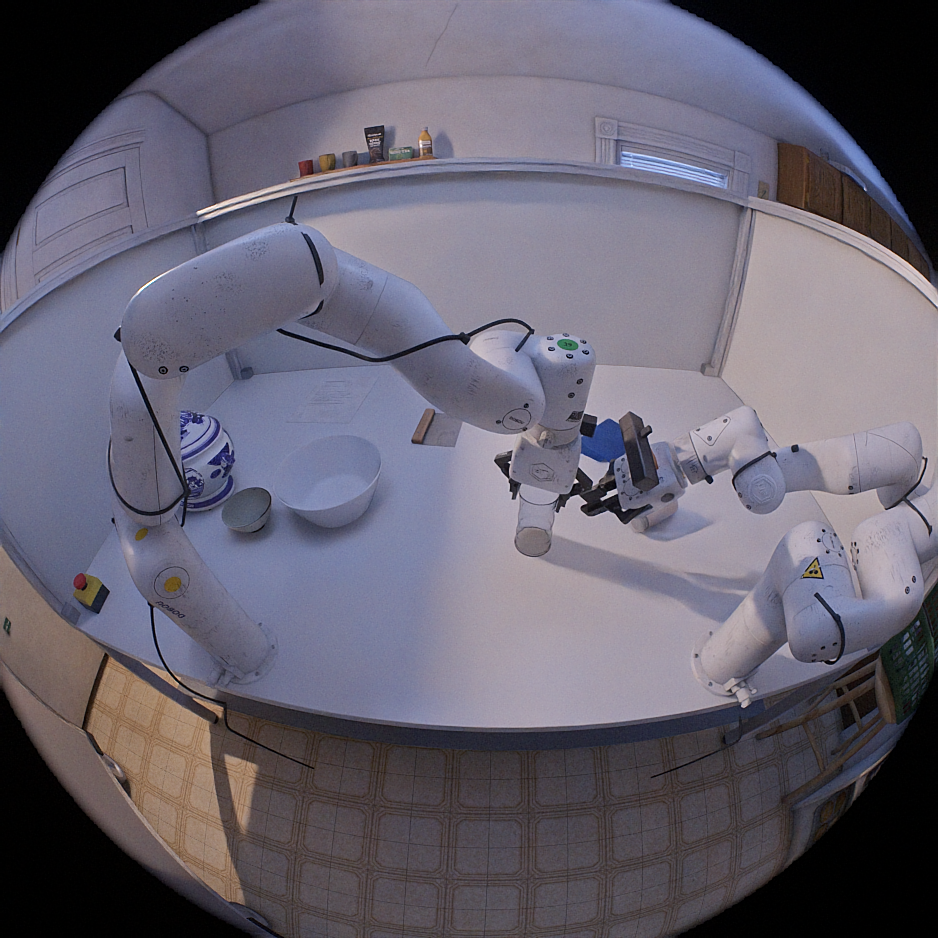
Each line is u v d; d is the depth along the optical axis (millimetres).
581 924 526
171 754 922
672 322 1191
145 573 347
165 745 943
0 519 377
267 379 1366
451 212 1023
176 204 1452
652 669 534
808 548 328
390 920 575
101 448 757
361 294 335
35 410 513
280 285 255
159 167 1200
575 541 745
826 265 614
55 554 575
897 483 316
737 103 1105
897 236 1063
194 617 420
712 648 494
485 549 742
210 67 836
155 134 1031
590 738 868
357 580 695
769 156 1378
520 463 583
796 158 1185
